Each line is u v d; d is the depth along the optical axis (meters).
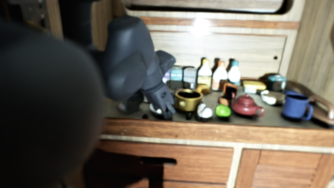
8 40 0.092
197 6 1.287
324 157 0.671
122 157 0.726
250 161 0.697
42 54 0.097
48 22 0.488
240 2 1.199
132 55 0.402
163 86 0.543
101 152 0.724
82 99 0.109
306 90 0.912
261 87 0.987
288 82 1.063
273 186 0.731
